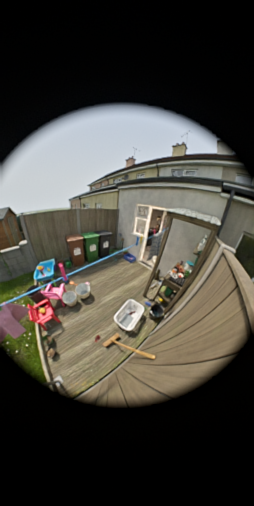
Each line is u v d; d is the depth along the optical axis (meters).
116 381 0.377
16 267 1.844
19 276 1.943
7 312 0.136
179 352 0.215
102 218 3.275
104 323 1.480
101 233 2.981
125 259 3.561
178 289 1.460
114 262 3.338
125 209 3.285
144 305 1.913
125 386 0.243
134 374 0.320
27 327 1.002
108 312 1.696
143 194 2.507
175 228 2.115
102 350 1.055
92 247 2.909
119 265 3.205
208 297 0.327
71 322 1.369
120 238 4.000
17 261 1.829
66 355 0.870
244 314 0.088
